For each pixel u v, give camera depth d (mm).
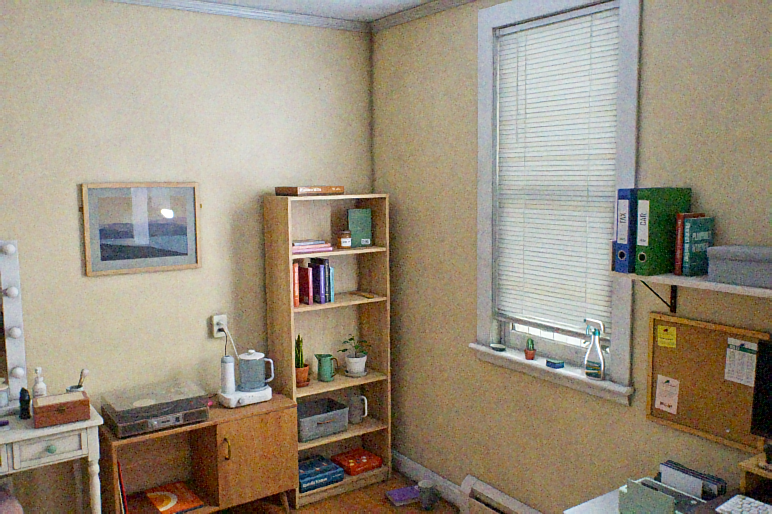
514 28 3165
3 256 3044
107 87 3307
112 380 3437
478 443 3568
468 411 3616
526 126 3169
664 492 2307
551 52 3016
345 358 3973
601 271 2881
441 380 3785
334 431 3875
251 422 3411
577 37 2896
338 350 4122
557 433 3116
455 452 3730
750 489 2145
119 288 3418
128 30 3339
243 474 3411
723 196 2402
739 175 2351
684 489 2405
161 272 3528
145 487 3539
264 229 3789
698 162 2469
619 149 2718
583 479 3011
